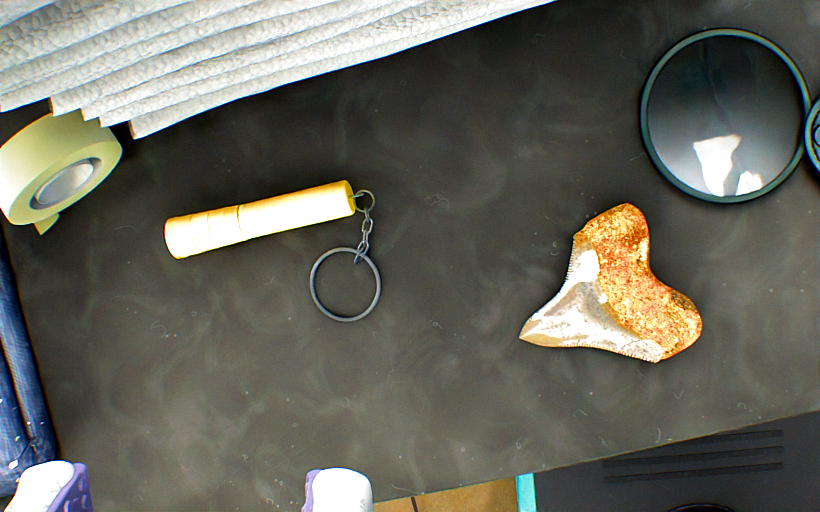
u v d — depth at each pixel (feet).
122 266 1.287
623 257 1.106
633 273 1.105
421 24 1.027
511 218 1.176
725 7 1.101
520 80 1.158
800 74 1.068
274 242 1.239
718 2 1.102
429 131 1.186
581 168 1.153
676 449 3.834
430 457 1.224
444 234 1.194
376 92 1.195
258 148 1.232
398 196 1.201
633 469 3.877
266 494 1.275
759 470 3.768
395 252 1.209
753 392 1.135
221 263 1.257
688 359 1.148
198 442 1.288
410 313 1.212
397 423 1.228
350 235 1.218
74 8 0.694
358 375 1.233
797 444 3.732
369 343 1.226
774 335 1.124
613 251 1.108
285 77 1.153
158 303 1.281
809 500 3.740
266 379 1.259
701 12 1.107
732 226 1.123
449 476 1.221
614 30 1.130
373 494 1.244
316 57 1.052
